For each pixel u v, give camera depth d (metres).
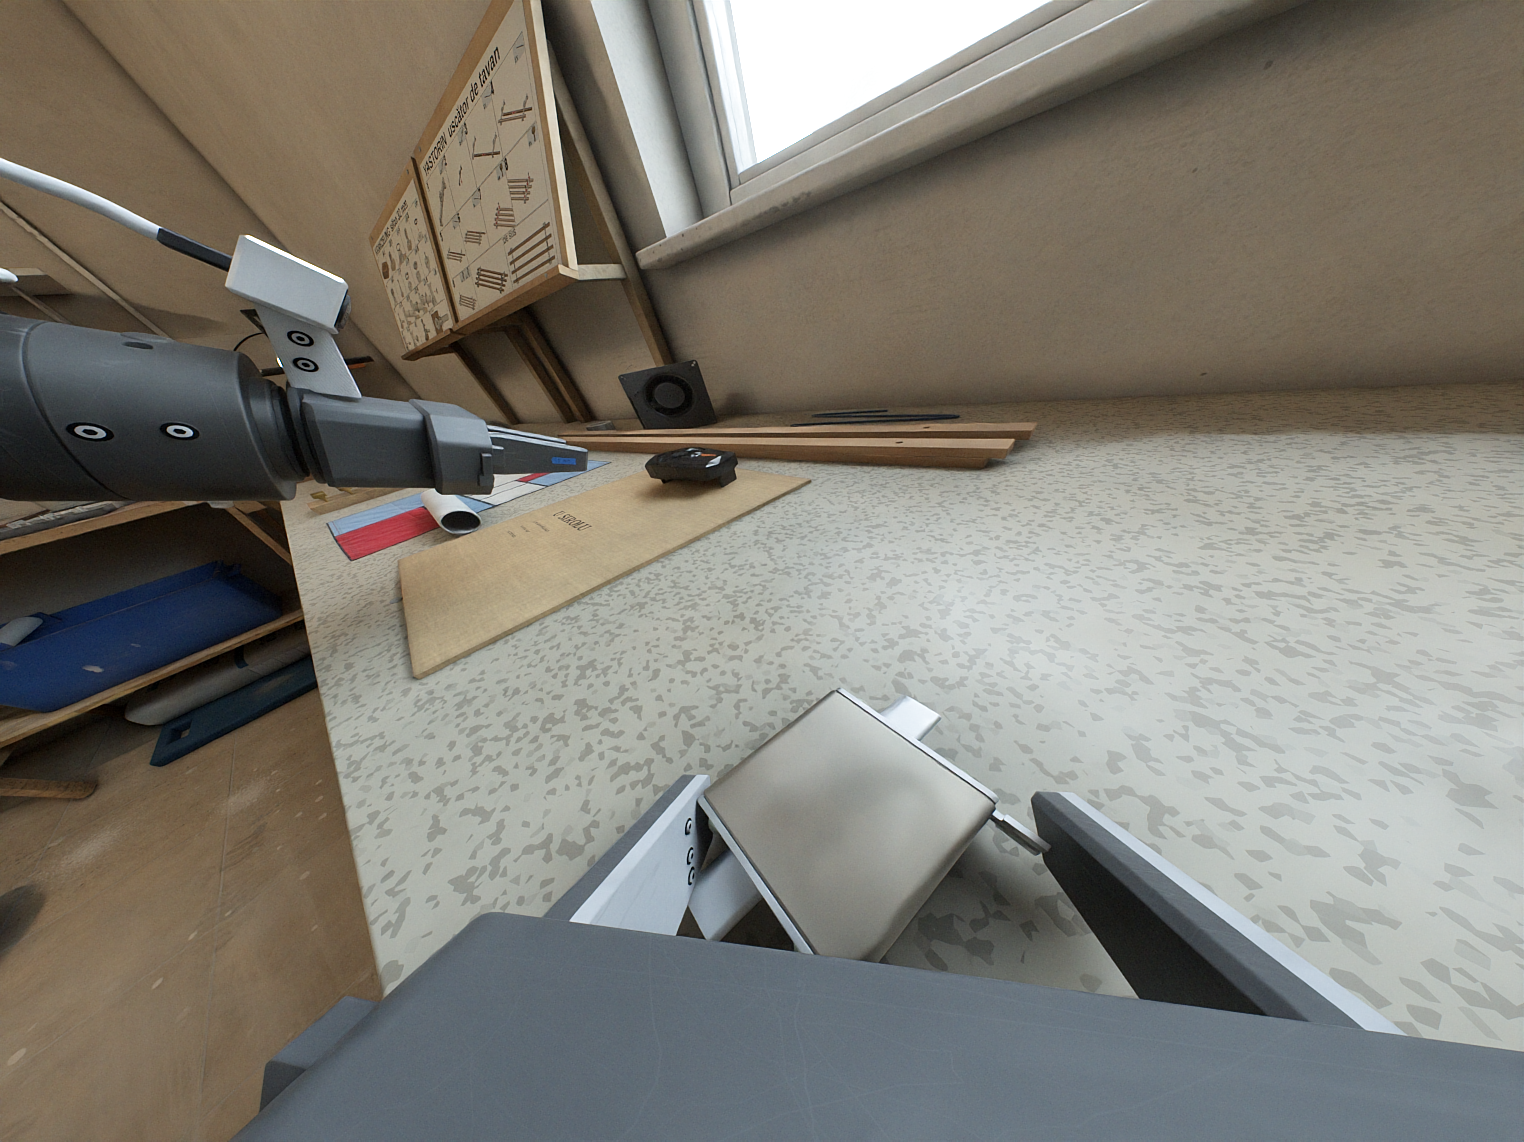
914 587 0.175
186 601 1.099
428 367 1.348
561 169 0.438
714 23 0.408
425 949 0.091
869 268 0.411
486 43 0.436
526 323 0.782
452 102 0.514
